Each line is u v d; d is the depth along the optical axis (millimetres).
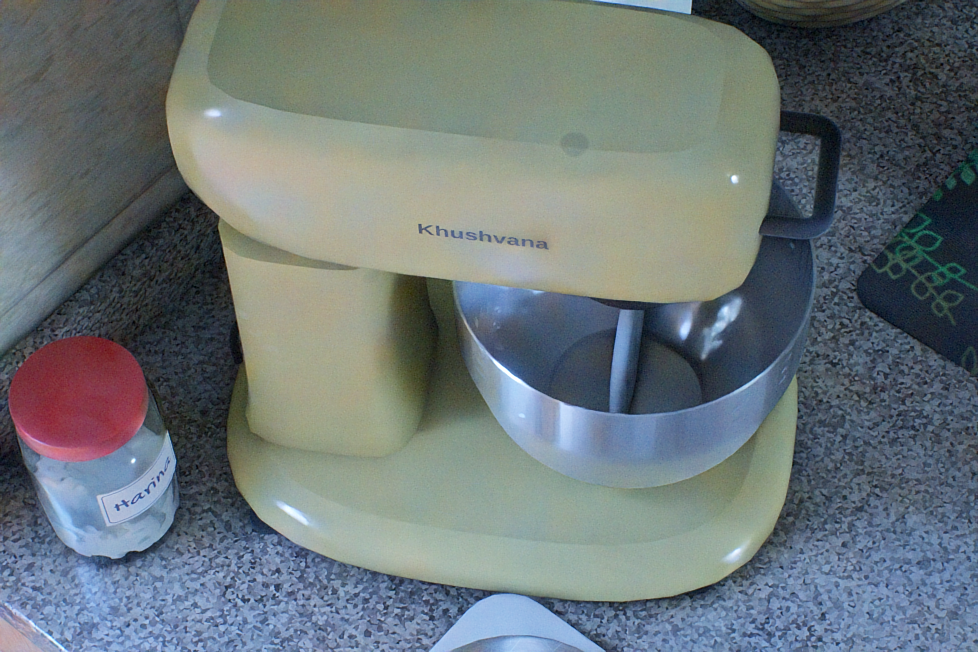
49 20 1214
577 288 1154
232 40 1121
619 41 1114
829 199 1126
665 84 1099
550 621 1303
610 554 1310
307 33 1123
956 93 1538
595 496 1329
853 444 1386
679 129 1083
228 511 1371
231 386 1421
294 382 1297
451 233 1128
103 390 1261
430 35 1120
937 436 1388
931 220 1477
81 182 1324
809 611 1324
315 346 1260
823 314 1440
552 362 1357
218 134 1106
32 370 1269
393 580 1342
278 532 1363
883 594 1329
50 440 1244
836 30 1572
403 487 1336
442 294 1411
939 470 1375
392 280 1229
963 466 1376
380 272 1208
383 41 1118
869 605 1325
